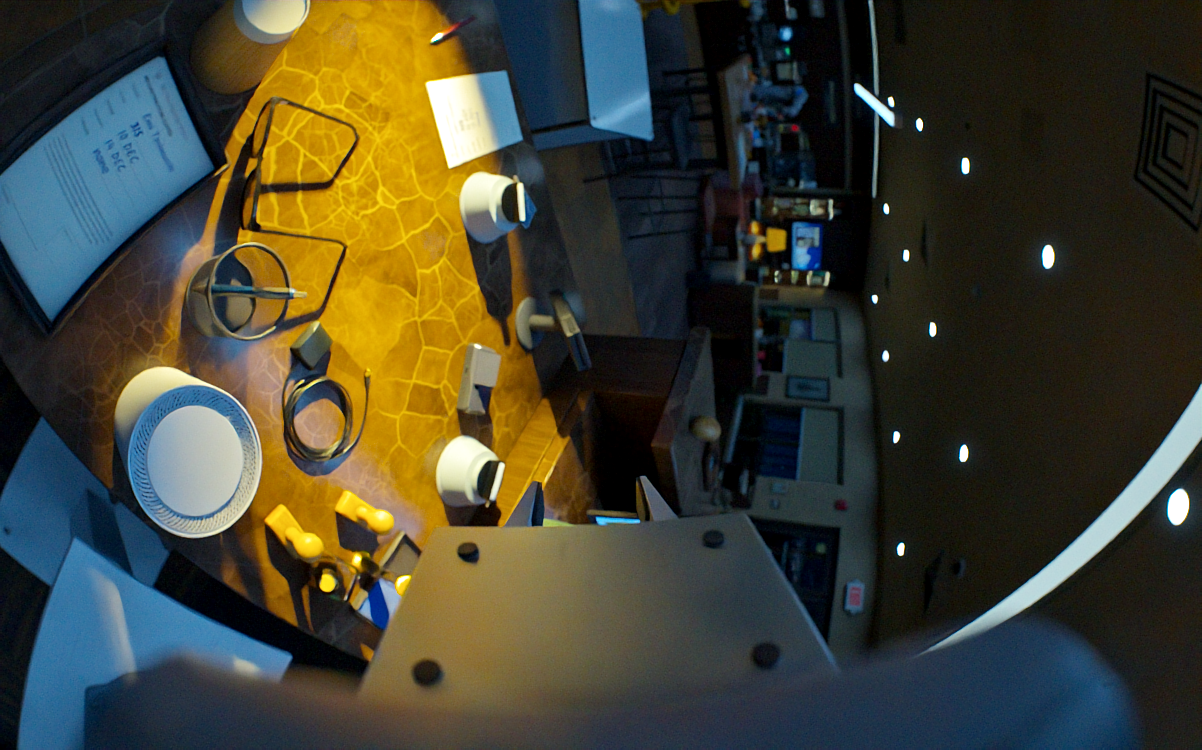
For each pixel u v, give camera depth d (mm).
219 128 272
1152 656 366
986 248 2226
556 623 85
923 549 2971
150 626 237
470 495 649
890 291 5330
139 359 240
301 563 415
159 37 158
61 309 157
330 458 457
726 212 5508
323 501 451
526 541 115
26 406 335
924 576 2786
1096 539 485
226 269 317
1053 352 1428
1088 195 1005
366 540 513
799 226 7327
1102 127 776
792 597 88
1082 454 1112
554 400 911
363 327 498
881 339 5877
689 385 853
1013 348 1878
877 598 3846
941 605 2274
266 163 335
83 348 184
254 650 360
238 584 331
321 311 437
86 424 188
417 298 579
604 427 984
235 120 286
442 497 651
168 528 183
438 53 518
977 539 2025
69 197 142
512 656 76
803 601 4193
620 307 3376
